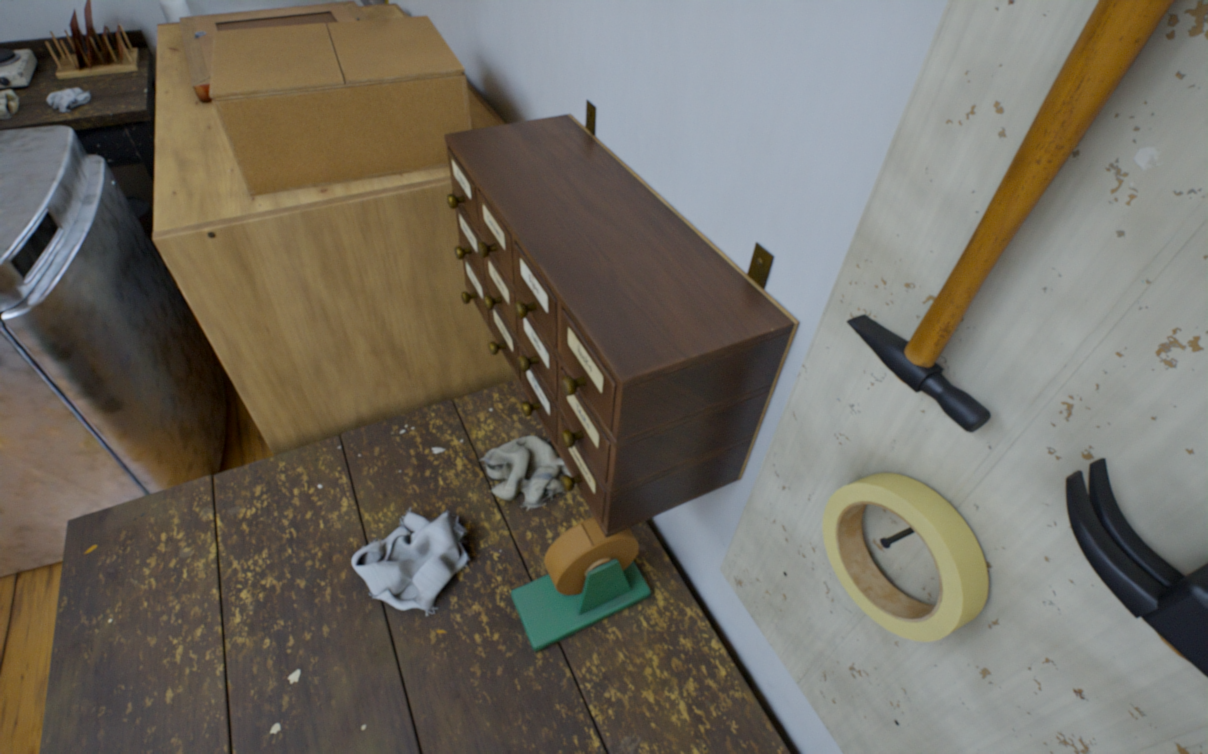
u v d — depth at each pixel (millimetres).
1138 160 243
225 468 2025
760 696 791
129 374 1540
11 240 1254
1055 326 290
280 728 709
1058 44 256
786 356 533
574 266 548
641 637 798
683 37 535
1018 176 257
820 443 474
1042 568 333
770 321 503
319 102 743
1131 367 266
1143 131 239
